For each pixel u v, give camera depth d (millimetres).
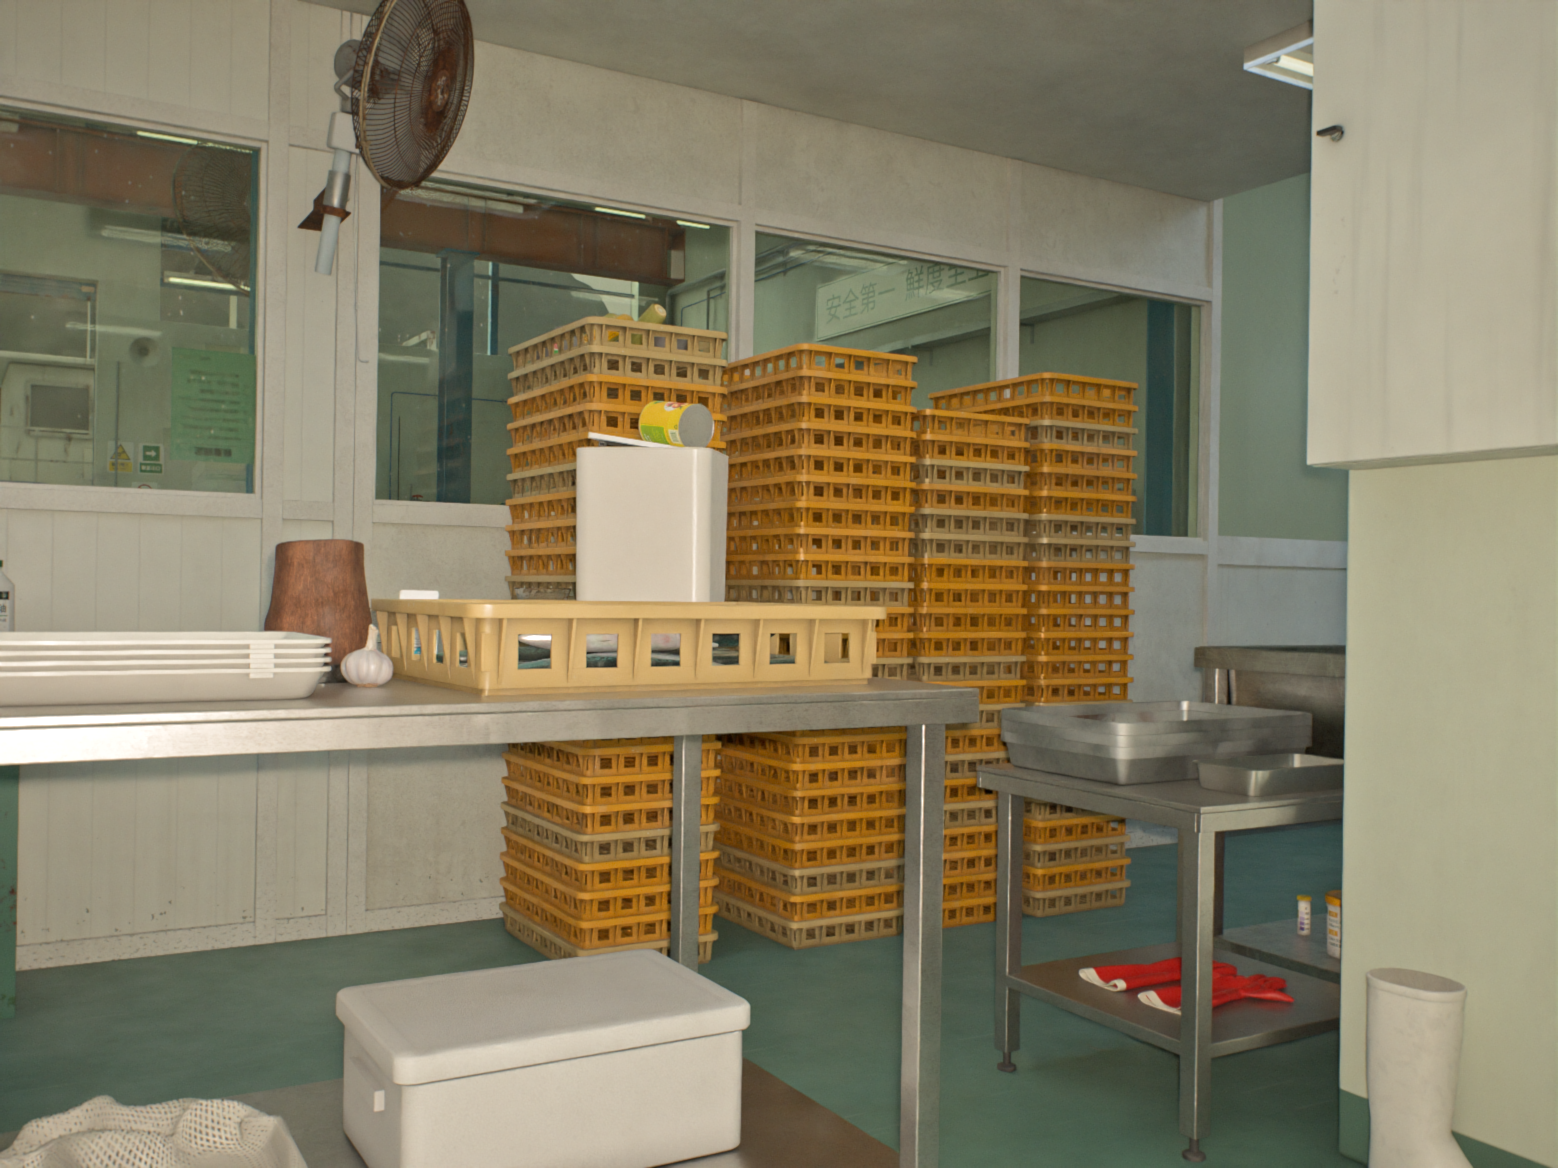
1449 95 2116
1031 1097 2668
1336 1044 3014
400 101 3477
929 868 1817
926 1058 1817
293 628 1692
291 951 3631
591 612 1617
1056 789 2637
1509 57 2034
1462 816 2220
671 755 3799
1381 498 2356
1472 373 2077
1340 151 2284
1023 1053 2922
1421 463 2256
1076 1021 3146
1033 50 3991
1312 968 2913
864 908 3838
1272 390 5905
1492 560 2183
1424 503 2287
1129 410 4318
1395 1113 2134
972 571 4436
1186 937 2392
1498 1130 2160
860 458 3801
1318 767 2528
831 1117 2028
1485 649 2191
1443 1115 2107
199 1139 1852
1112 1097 2675
